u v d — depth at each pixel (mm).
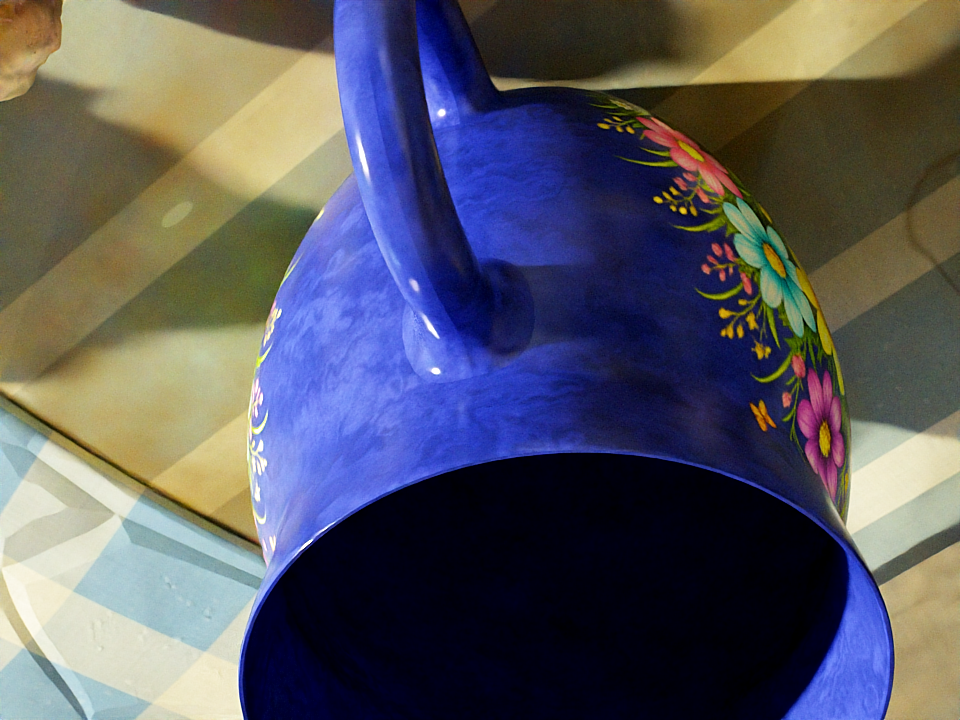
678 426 232
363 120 224
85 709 436
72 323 361
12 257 350
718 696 298
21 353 365
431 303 234
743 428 241
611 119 289
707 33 322
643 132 287
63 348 365
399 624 320
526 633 328
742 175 341
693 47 323
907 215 348
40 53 296
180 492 391
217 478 389
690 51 324
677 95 330
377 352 254
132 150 335
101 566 404
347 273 268
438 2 271
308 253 285
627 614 328
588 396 235
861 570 238
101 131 332
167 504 392
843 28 322
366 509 333
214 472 388
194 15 317
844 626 267
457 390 242
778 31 322
